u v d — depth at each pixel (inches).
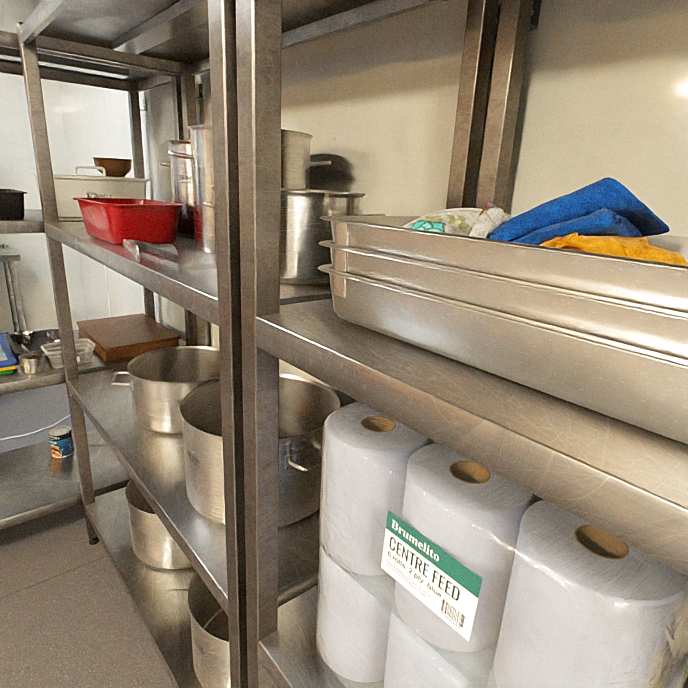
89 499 74.79
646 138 29.06
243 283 24.85
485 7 32.66
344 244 22.62
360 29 44.91
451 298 18.62
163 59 66.31
